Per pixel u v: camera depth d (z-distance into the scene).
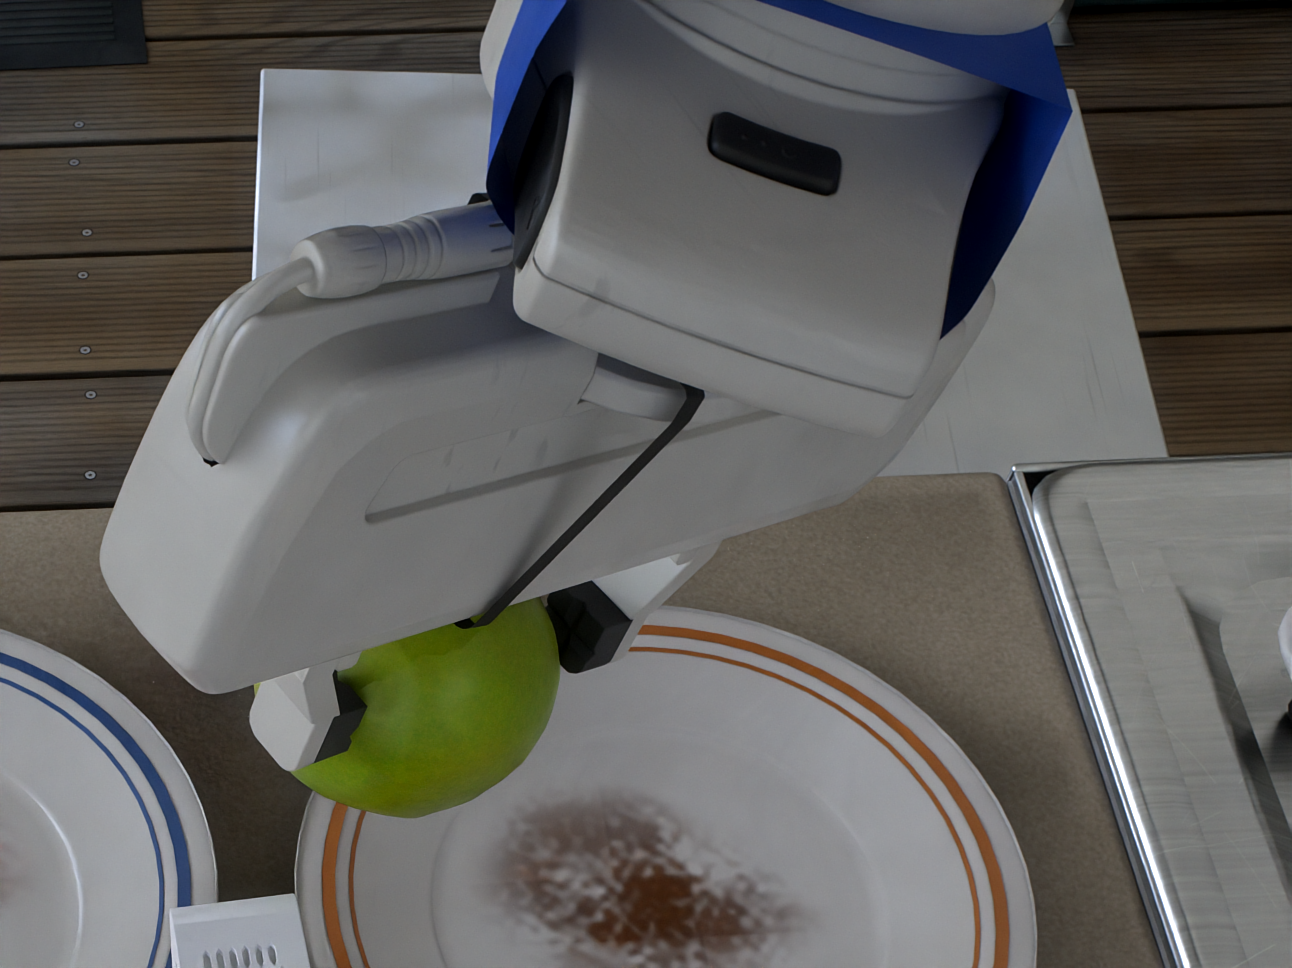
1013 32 0.369
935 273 0.357
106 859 0.639
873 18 0.356
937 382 0.502
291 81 1.103
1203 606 0.708
